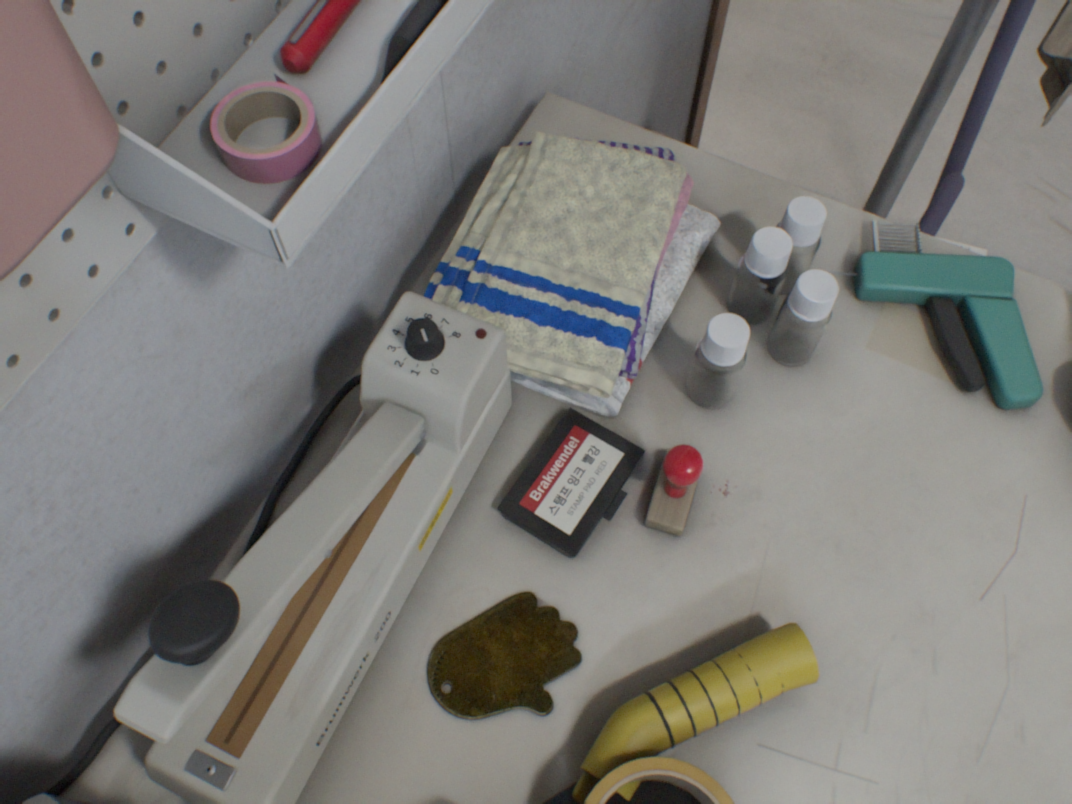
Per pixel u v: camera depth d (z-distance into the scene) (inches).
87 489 19.75
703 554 24.91
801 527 25.25
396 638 23.91
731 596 24.39
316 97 16.69
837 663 23.61
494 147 32.61
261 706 20.88
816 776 22.40
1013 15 44.28
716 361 24.80
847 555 24.89
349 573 22.33
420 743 22.75
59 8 13.30
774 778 22.38
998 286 27.75
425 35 16.18
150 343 19.63
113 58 14.54
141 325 19.11
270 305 23.36
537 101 34.60
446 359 22.74
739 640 23.87
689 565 24.77
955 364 26.98
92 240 15.74
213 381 22.44
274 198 15.66
